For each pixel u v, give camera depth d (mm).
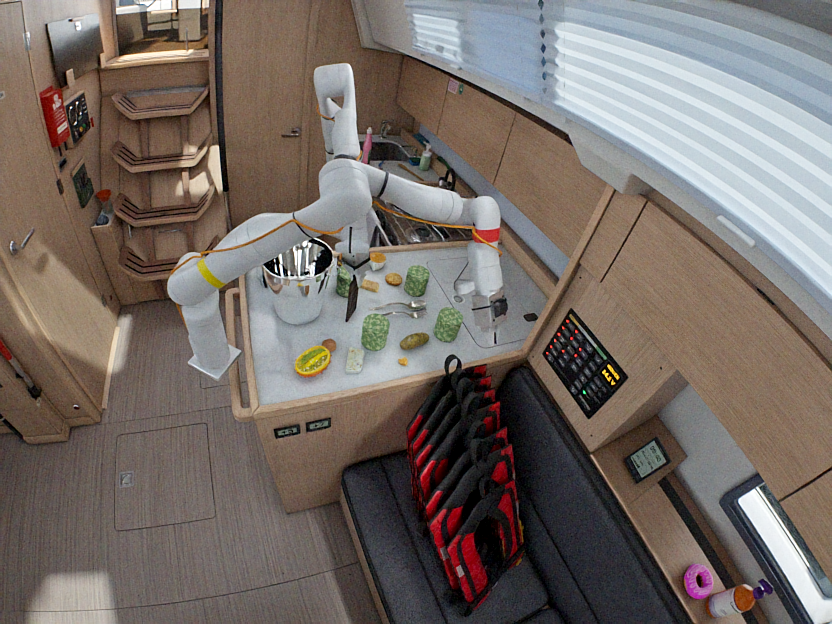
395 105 2428
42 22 907
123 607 940
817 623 497
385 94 2345
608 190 801
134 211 1876
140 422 1559
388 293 1300
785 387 473
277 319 1111
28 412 1142
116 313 1962
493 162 1549
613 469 957
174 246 2057
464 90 1654
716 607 605
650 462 903
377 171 684
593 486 899
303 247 1124
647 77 473
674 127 474
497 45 841
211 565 1193
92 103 1580
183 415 1659
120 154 1733
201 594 1093
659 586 688
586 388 964
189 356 1924
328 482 1332
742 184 399
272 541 1340
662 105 475
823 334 425
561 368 1057
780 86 280
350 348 1068
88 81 1484
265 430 914
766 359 508
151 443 1502
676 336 691
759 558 711
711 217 489
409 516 1146
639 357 804
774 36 256
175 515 1298
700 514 950
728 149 401
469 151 1702
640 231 748
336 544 1394
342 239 1000
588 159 753
